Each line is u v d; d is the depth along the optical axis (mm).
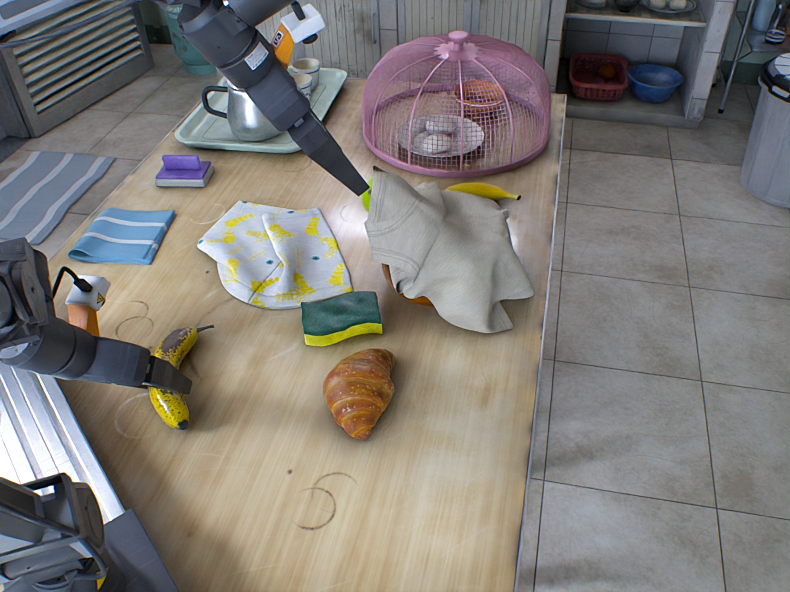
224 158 1322
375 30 2873
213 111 1371
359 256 1080
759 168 2413
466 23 2760
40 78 3000
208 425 839
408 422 835
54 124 3033
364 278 1040
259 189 1235
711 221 2376
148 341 951
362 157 1308
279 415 848
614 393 1812
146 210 1196
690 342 1942
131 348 712
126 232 1139
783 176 2350
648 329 1987
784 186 2371
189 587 684
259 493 765
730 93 3126
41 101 3028
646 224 2372
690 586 1411
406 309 986
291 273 1019
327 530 729
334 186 1234
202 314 990
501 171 1251
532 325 954
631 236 2322
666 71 2982
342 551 710
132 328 972
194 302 1010
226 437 825
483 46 1286
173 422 818
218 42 636
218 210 1188
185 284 1042
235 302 1007
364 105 1324
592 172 2632
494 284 926
